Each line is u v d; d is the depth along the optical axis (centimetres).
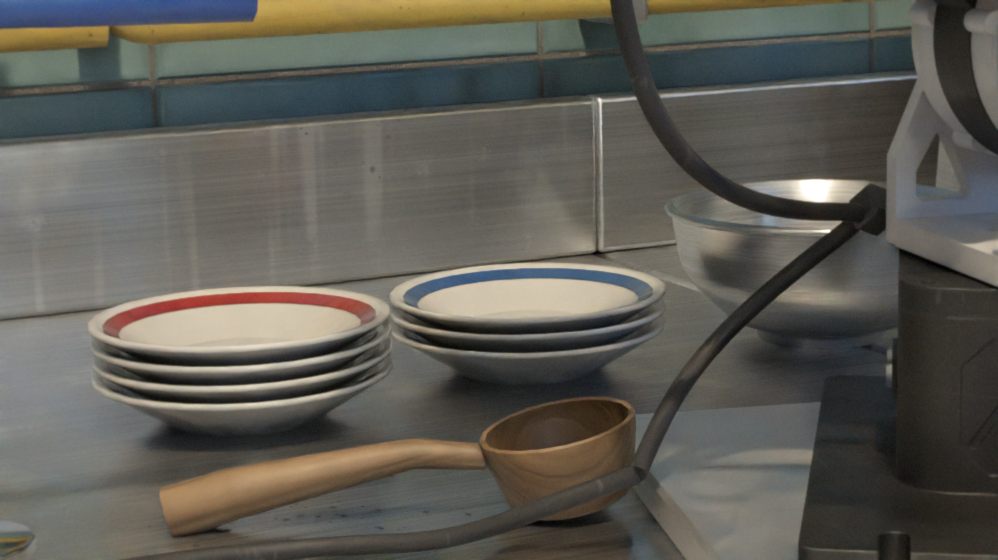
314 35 96.2
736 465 61.0
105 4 53.4
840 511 53.5
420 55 98.6
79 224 90.9
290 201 94.9
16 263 90.0
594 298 80.8
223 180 93.4
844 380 67.1
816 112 106.4
